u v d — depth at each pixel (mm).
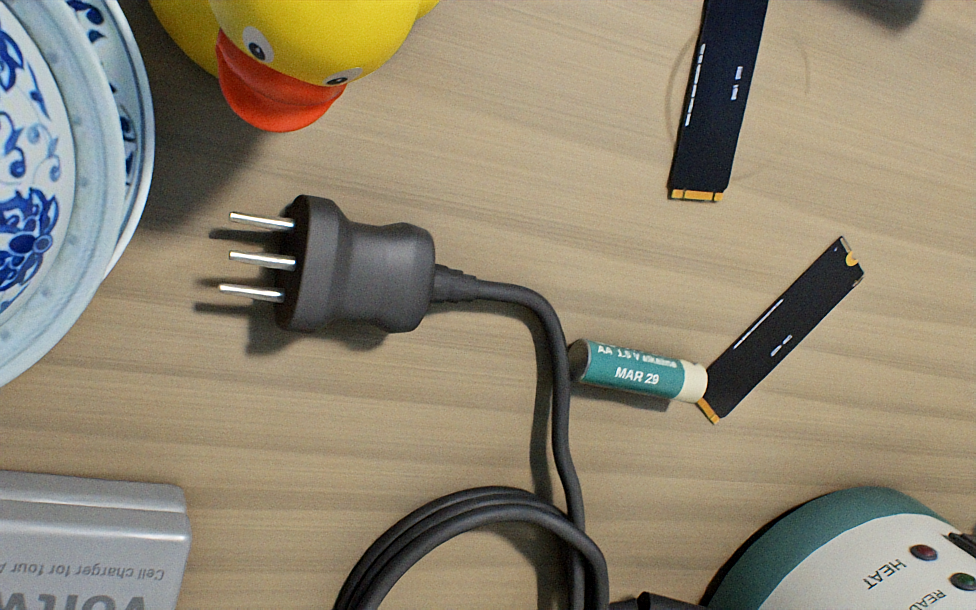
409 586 307
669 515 342
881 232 334
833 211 322
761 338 327
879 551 331
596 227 287
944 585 312
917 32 309
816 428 356
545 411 304
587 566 317
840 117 309
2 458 241
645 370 296
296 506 280
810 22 291
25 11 152
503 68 257
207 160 235
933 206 340
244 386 260
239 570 280
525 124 266
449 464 296
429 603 313
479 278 277
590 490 323
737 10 277
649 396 319
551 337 286
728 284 315
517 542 318
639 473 329
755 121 296
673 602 337
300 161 244
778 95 296
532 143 268
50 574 226
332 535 288
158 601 239
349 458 281
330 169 248
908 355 362
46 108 155
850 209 325
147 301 241
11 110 148
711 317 317
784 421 348
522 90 262
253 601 285
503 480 307
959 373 378
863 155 318
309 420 271
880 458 377
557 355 288
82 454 249
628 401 316
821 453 362
